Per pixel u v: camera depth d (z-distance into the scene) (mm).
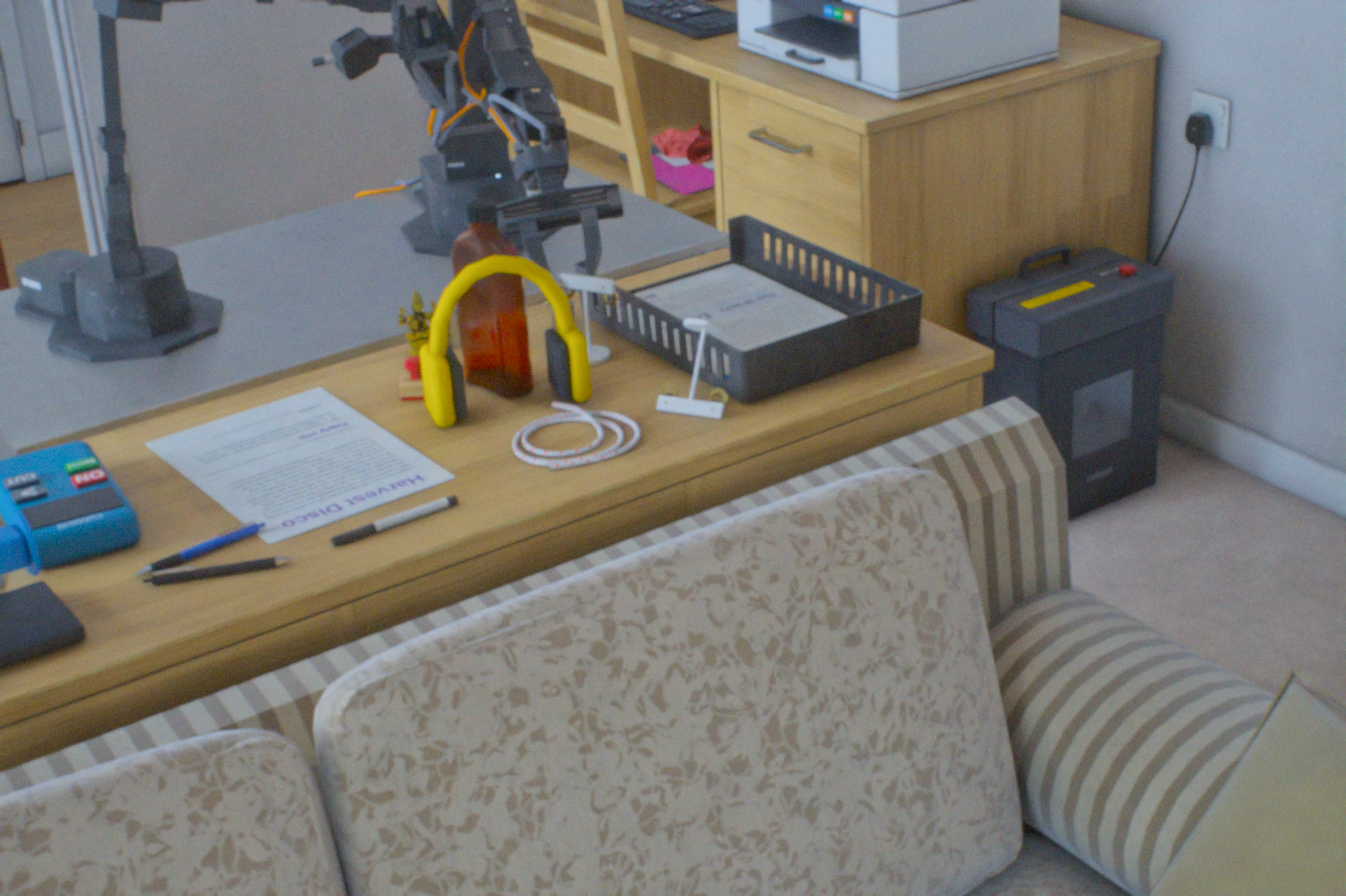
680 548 1874
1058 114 3614
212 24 4296
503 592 1946
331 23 4447
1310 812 1756
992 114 3524
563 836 1765
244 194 4463
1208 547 3581
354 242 2848
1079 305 3510
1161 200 3824
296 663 1976
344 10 4454
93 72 4172
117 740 1757
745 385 2270
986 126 3525
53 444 2340
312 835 1694
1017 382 3565
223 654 1926
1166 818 1976
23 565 1878
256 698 1809
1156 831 1979
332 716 1703
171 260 2584
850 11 3465
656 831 1804
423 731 1716
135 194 4323
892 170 3436
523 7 4157
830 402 2278
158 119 4297
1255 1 3508
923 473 2006
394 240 2847
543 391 2338
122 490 2167
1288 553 3550
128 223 2507
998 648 2191
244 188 4459
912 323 2381
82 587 1989
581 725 1776
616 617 1814
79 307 2563
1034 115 3581
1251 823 1792
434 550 2026
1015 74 3543
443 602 2051
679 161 4102
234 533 2051
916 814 1968
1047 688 2128
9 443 2330
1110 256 3698
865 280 3500
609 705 1789
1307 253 3573
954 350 2386
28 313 2657
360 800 1708
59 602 1928
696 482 2189
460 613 1918
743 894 1859
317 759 1729
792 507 1937
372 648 1872
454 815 1726
